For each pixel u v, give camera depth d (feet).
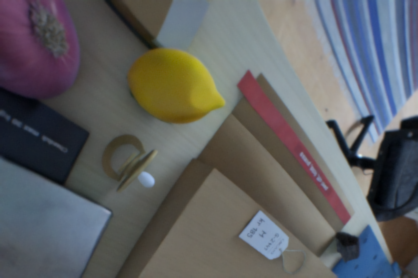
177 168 0.799
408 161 3.163
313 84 3.599
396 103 4.498
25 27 0.356
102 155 0.661
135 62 0.505
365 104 4.206
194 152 0.791
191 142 0.768
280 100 0.790
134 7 0.486
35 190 0.547
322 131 0.938
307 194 1.088
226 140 0.803
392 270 1.996
